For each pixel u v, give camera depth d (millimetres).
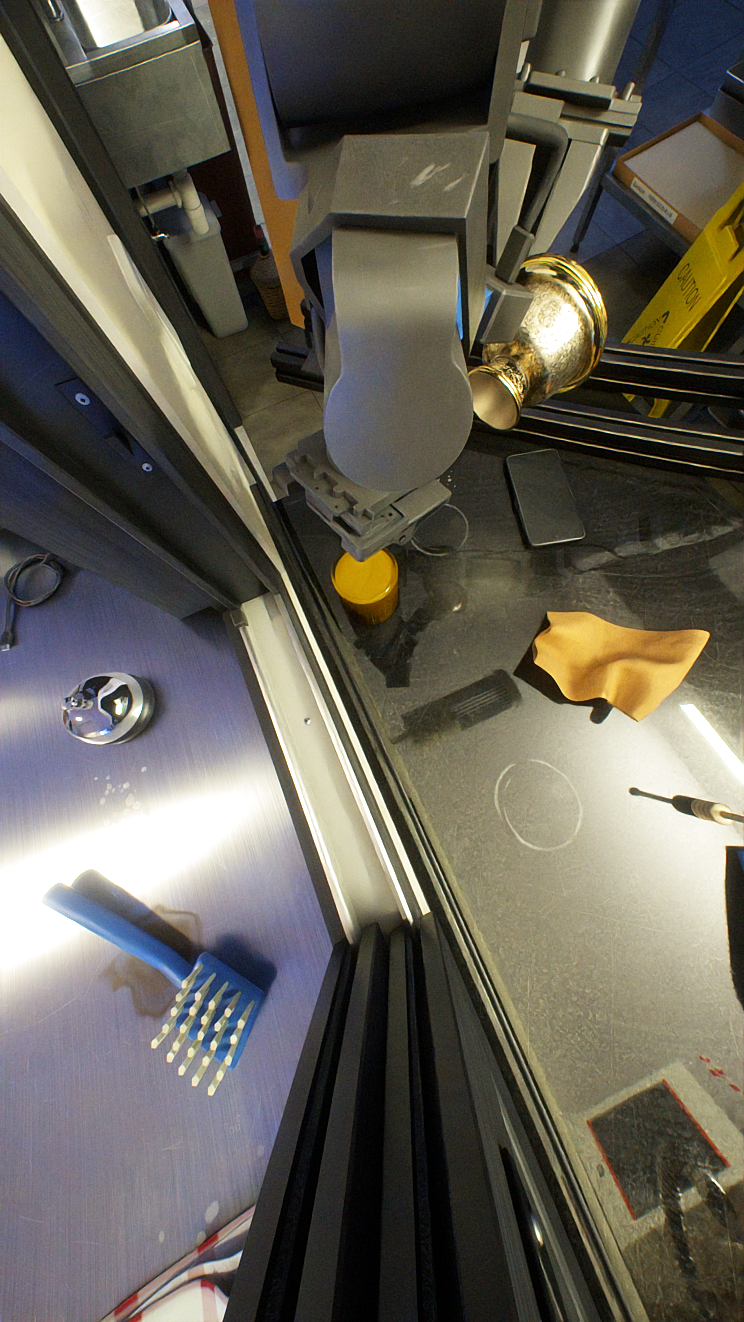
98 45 1241
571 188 231
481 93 126
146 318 318
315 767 355
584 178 229
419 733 434
